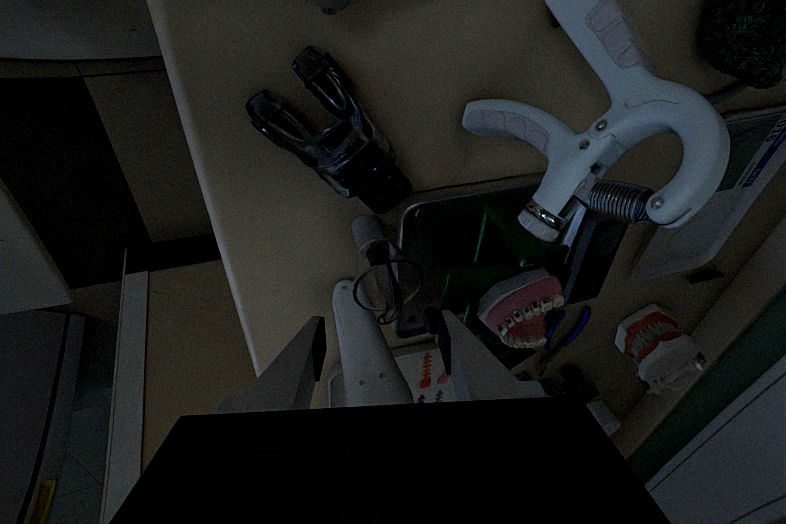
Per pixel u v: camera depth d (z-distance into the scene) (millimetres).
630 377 775
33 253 459
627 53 239
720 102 392
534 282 384
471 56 307
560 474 121
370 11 270
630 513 109
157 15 241
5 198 417
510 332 403
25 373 1300
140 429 1034
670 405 789
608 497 113
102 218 1310
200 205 1374
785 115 433
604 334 639
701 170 202
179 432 143
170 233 1409
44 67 1031
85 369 1687
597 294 516
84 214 1286
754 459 605
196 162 303
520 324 411
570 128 262
